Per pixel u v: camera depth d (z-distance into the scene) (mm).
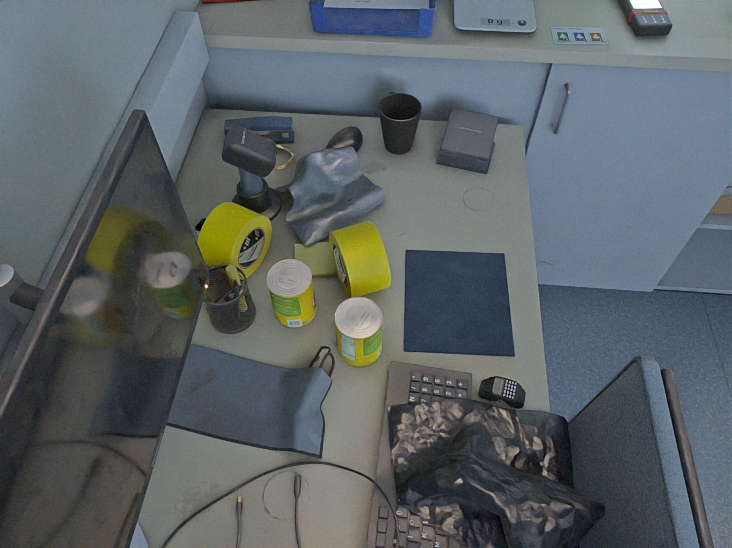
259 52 1281
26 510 470
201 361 990
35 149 772
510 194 1210
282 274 973
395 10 1264
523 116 1357
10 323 746
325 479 877
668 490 715
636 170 1437
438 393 934
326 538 829
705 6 1269
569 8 1269
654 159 1403
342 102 1372
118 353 608
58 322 497
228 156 1041
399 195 1211
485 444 873
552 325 1876
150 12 1077
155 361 704
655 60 1178
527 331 1021
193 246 806
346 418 932
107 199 566
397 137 1229
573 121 1334
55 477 508
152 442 712
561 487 826
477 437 872
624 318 1889
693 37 1203
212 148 1298
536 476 842
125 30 989
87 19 873
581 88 1261
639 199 1517
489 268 1097
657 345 1831
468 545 809
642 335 1852
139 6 1033
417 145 1298
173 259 738
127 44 999
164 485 874
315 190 1156
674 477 722
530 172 1474
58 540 520
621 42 1195
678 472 726
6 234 727
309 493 865
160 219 690
